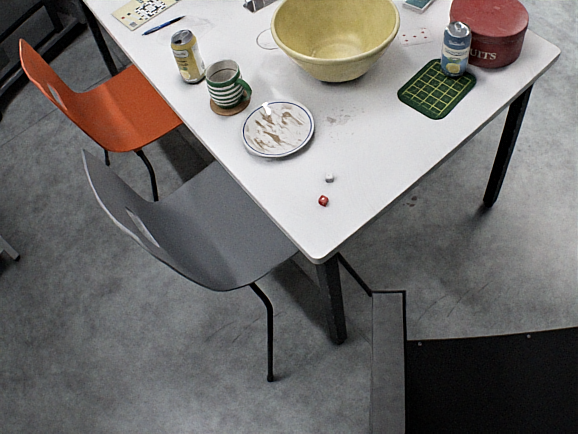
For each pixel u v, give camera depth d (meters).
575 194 1.825
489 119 1.150
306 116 1.162
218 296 1.671
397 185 1.043
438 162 1.076
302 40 1.292
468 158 1.977
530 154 1.965
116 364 1.510
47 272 1.744
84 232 1.859
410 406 0.831
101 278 1.727
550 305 1.554
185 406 1.418
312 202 1.031
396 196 1.026
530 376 0.840
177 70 1.319
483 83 1.214
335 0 1.300
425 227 1.795
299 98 1.221
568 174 1.887
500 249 1.711
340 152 1.108
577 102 2.124
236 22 1.432
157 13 1.490
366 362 1.495
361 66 1.136
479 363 0.871
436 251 1.730
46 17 2.404
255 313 1.626
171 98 1.252
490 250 1.713
